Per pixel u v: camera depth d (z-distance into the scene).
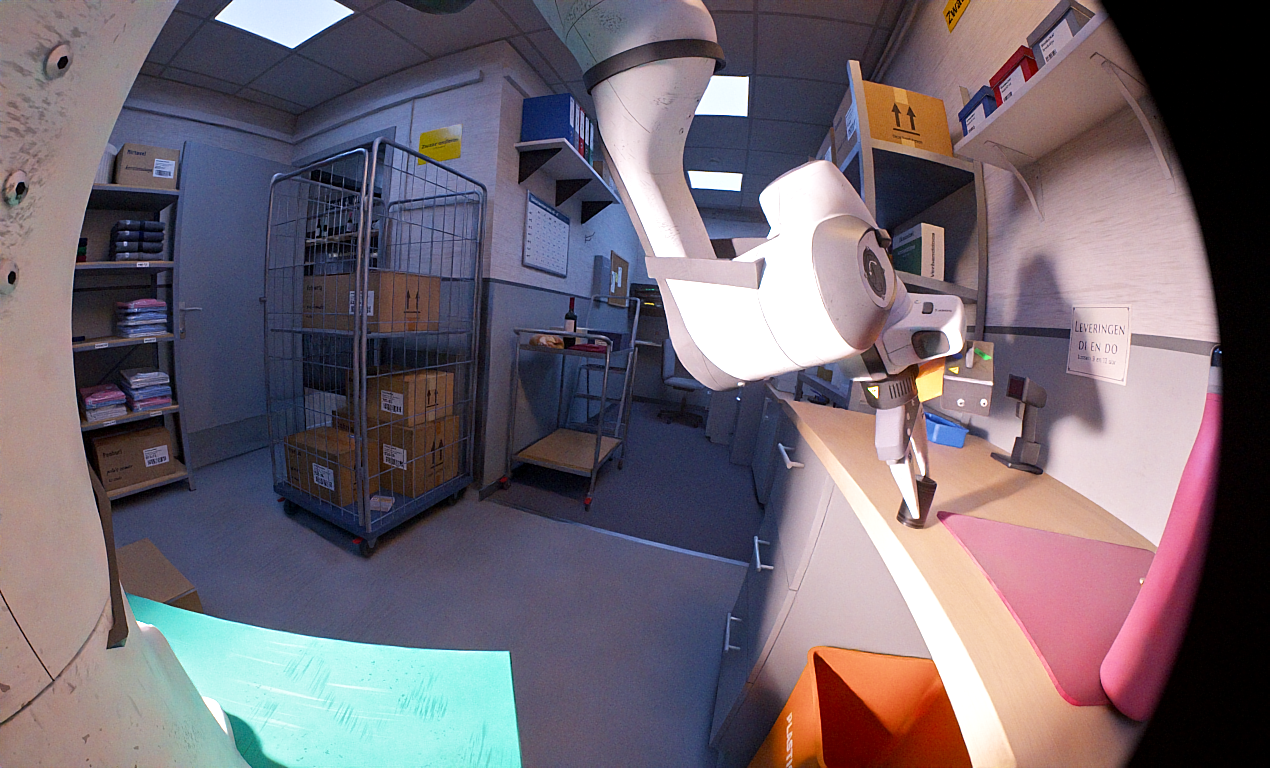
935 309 0.210
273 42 1.616
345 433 2.057
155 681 0.082
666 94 0.229
